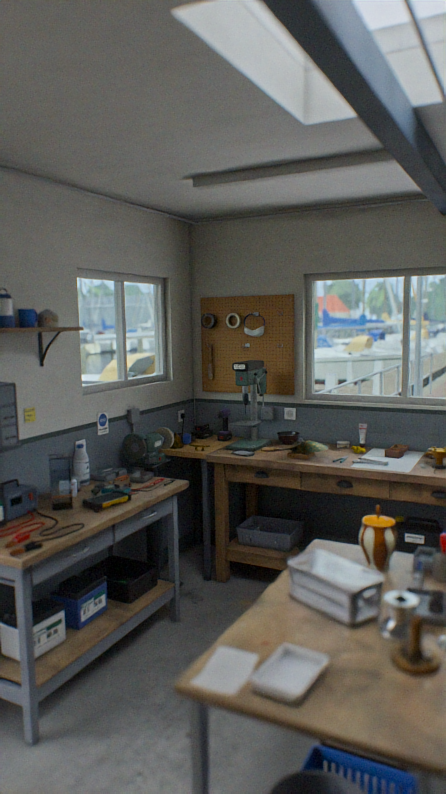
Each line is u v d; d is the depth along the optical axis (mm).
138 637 3381
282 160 2907
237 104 2150
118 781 2318
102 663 3127
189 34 1623
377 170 3132
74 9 1485
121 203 3629
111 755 2458
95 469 3658
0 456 2991
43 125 2340
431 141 2598
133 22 1554
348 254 4018
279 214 4133
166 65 1816
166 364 4417
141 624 3527
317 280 4188
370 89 1668
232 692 1566
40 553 2435
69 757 2451
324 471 3592
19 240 3044
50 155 2754
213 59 1780
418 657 1651
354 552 2499
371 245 3942
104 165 2942
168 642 3322
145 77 1901
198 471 4716
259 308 4334
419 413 3929
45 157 2785
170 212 4215
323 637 1832
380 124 1968
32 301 3140
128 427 3944
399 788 2052
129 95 2048
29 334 3131
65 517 2863
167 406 4360
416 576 2150
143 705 2777
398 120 1976
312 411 4267
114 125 2354
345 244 4019
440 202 3301
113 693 2871
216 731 2592
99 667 3091
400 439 4006
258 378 4086
